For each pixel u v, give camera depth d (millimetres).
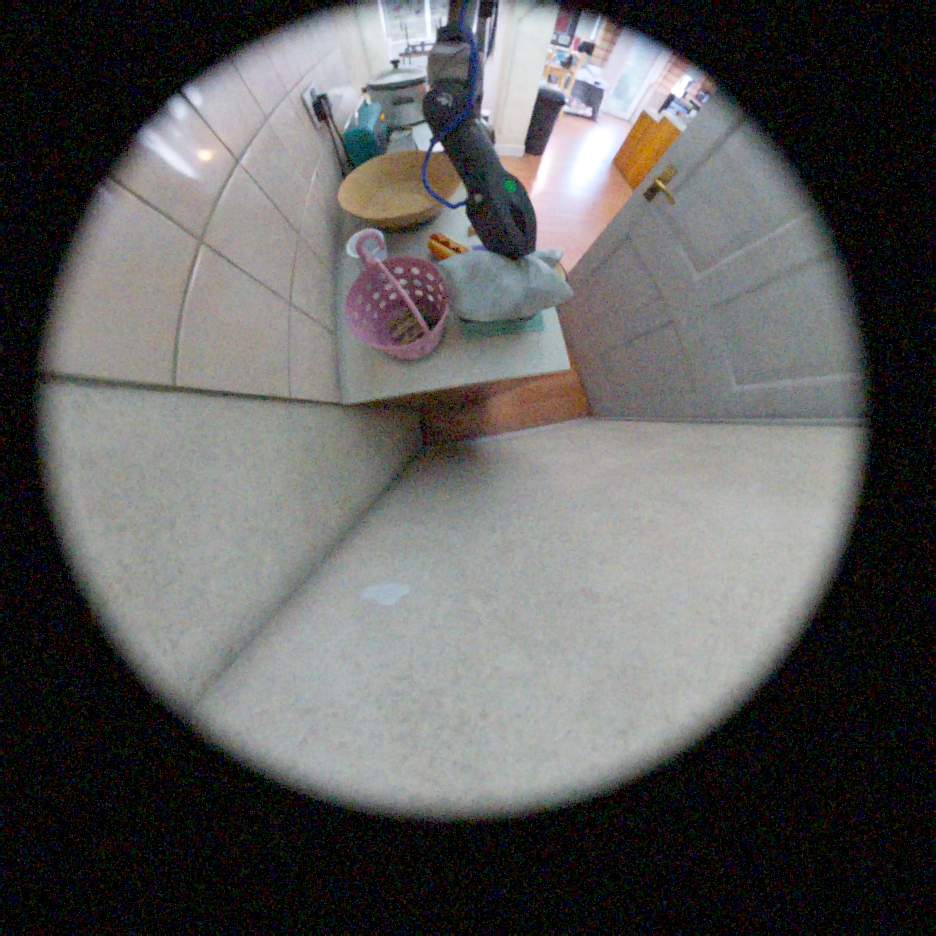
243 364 169
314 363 312
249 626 97
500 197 199
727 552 96
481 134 156
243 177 120
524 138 1200
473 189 211
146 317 66
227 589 97
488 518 334
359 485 417
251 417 181
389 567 229
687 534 147
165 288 77
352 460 411
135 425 63
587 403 1314
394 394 401
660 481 282
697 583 90
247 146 105
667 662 50
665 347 627
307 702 56
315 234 306
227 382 148
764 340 257
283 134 151
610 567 157
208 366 126
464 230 416
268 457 197
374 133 299
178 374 97
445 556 245
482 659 99
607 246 685
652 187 362
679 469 292
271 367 213
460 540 280
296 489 232
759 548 75
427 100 122
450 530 313
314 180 271
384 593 181
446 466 760
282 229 213
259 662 74
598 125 1486
